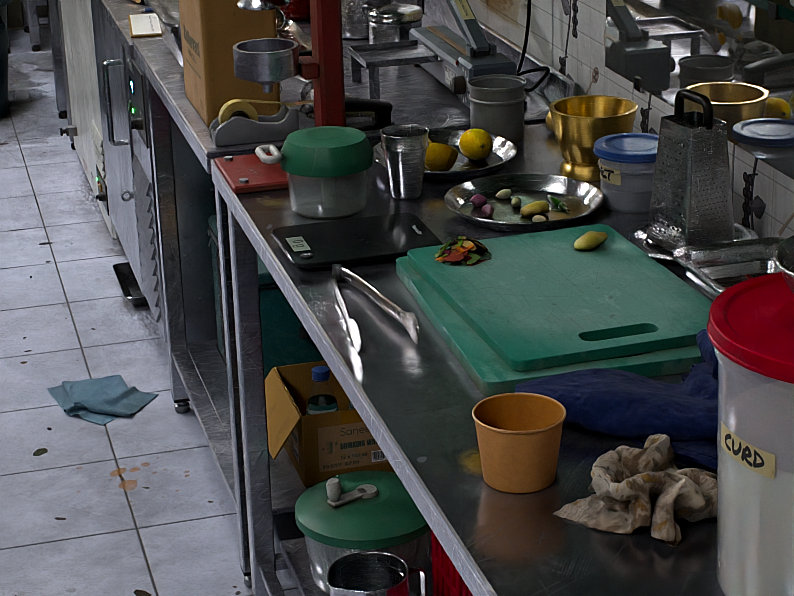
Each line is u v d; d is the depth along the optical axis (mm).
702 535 1777
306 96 3258
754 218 2626
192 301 4193
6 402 4247
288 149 2696
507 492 1874
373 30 3671
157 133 3915
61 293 4914
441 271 2395
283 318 3680
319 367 3472
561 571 1719
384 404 2087
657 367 2136
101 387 4304
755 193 2612
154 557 3535
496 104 3030
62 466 3923
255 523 3227
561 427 1867
